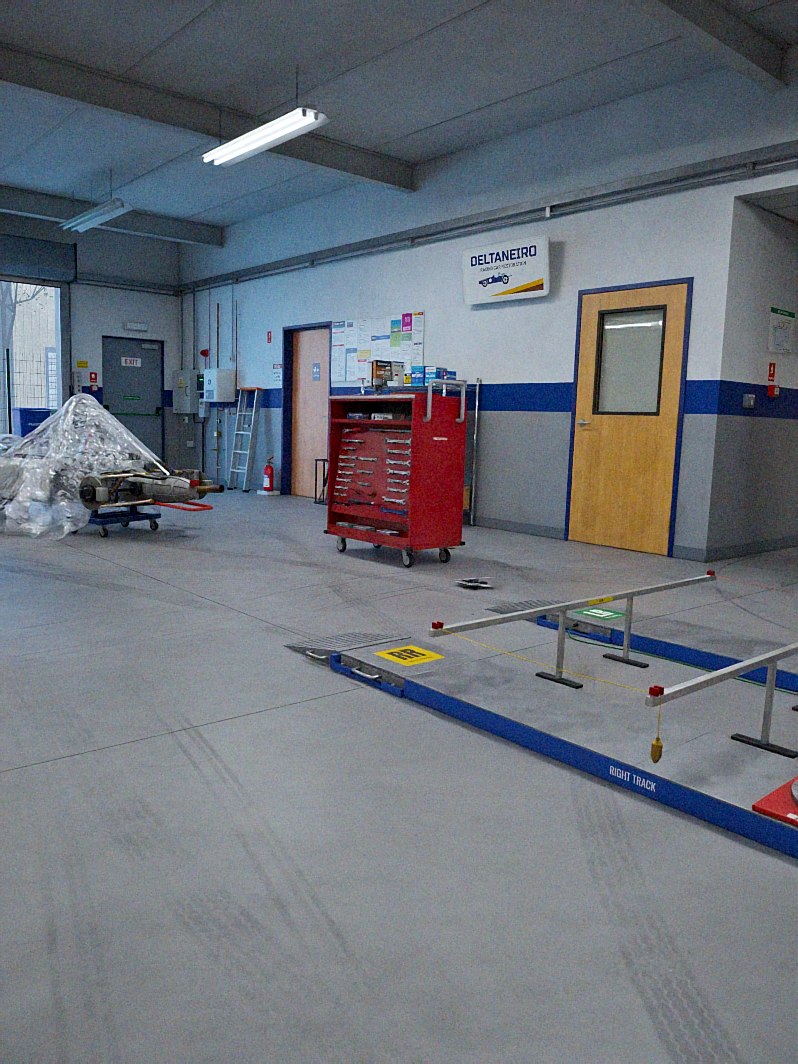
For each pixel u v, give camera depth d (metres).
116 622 3.775
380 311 8.615
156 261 11.799
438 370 7.487
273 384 10.289
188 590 4.518
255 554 5.778
